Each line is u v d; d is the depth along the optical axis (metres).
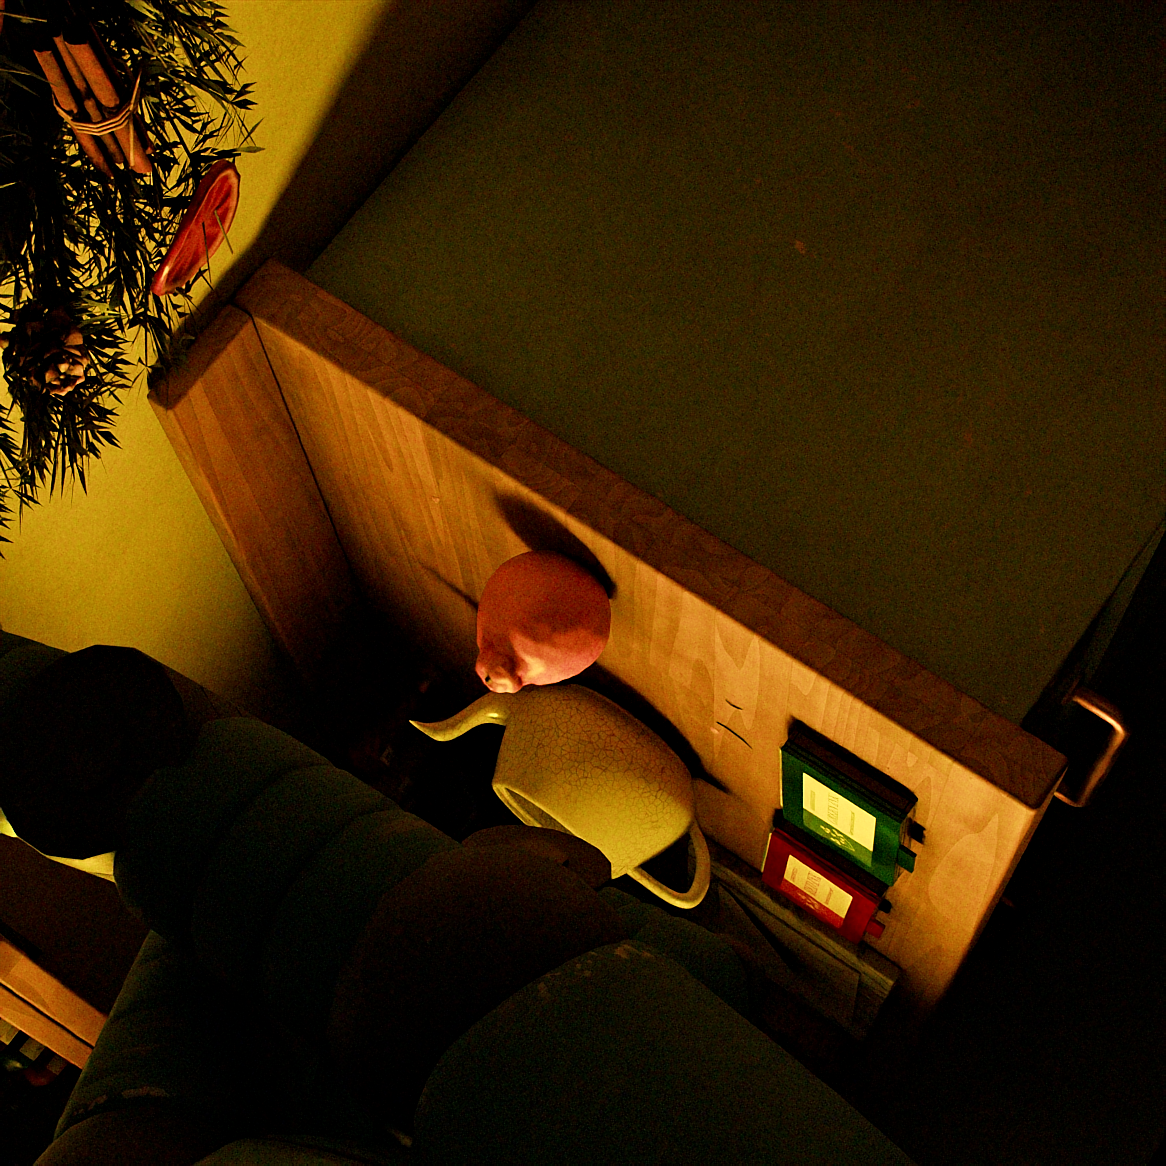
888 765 1.056
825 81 1.147
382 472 1.187
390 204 1.137
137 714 0.155
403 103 1.153
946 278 1.101
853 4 1.164
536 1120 0.129
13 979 1.082
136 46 0.792
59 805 0.155
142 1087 0.146
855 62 1.150
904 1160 0.132
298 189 1.110
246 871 0.147
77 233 0.904
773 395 1.084
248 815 0.149
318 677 1.470
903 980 1.392
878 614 1.039
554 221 1.127
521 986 0.138
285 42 1.020
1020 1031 1.917
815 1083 0.136
